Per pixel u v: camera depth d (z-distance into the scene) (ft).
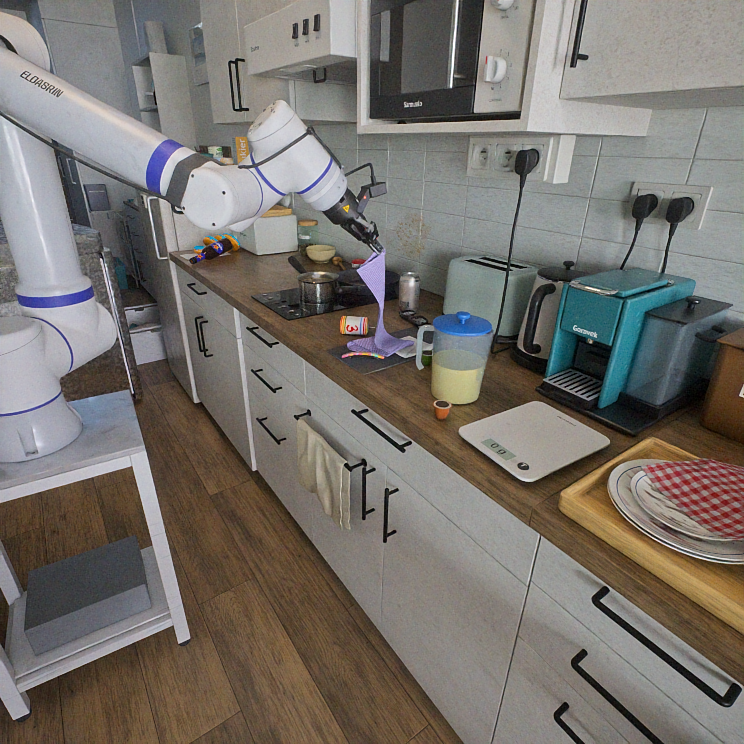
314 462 4.291
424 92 3.162
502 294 3.884
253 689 4.251
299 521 5.584
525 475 2.354
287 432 5.180
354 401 3.721
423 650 3.774
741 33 1.920
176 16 10.167
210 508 6.345
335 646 4.626
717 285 3.100
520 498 2.286
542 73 2.475
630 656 2.131
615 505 2.129
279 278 5.947
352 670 4.418
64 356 3.550
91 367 7.873
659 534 1.962
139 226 13.304
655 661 2.030
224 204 2.522
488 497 2.673
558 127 2.699
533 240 4.168
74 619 4.061
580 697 2.454
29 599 4.131
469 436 2.664
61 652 4.041
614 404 3.034
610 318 2.769
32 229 3.318
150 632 4.330
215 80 6.529
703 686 1.755
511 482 2.394
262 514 6.257
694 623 1.707
